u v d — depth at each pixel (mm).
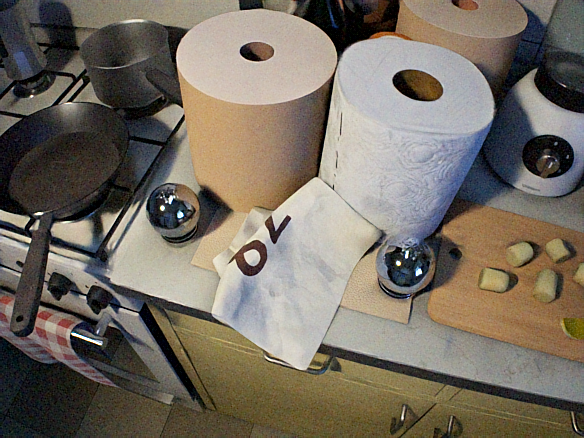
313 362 698
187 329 747
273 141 529
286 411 998
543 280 539
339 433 1033
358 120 469
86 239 673
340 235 583
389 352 527
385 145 472
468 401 657
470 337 536
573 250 594
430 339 536
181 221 565
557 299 549
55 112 731
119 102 779
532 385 497
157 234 630
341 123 497
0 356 1398
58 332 718
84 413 1299
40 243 554
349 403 818
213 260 580
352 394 771
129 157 777
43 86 904
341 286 573
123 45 846
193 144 590
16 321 470
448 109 477
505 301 550
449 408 702
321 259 583
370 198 542
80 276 665
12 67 835
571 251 593
